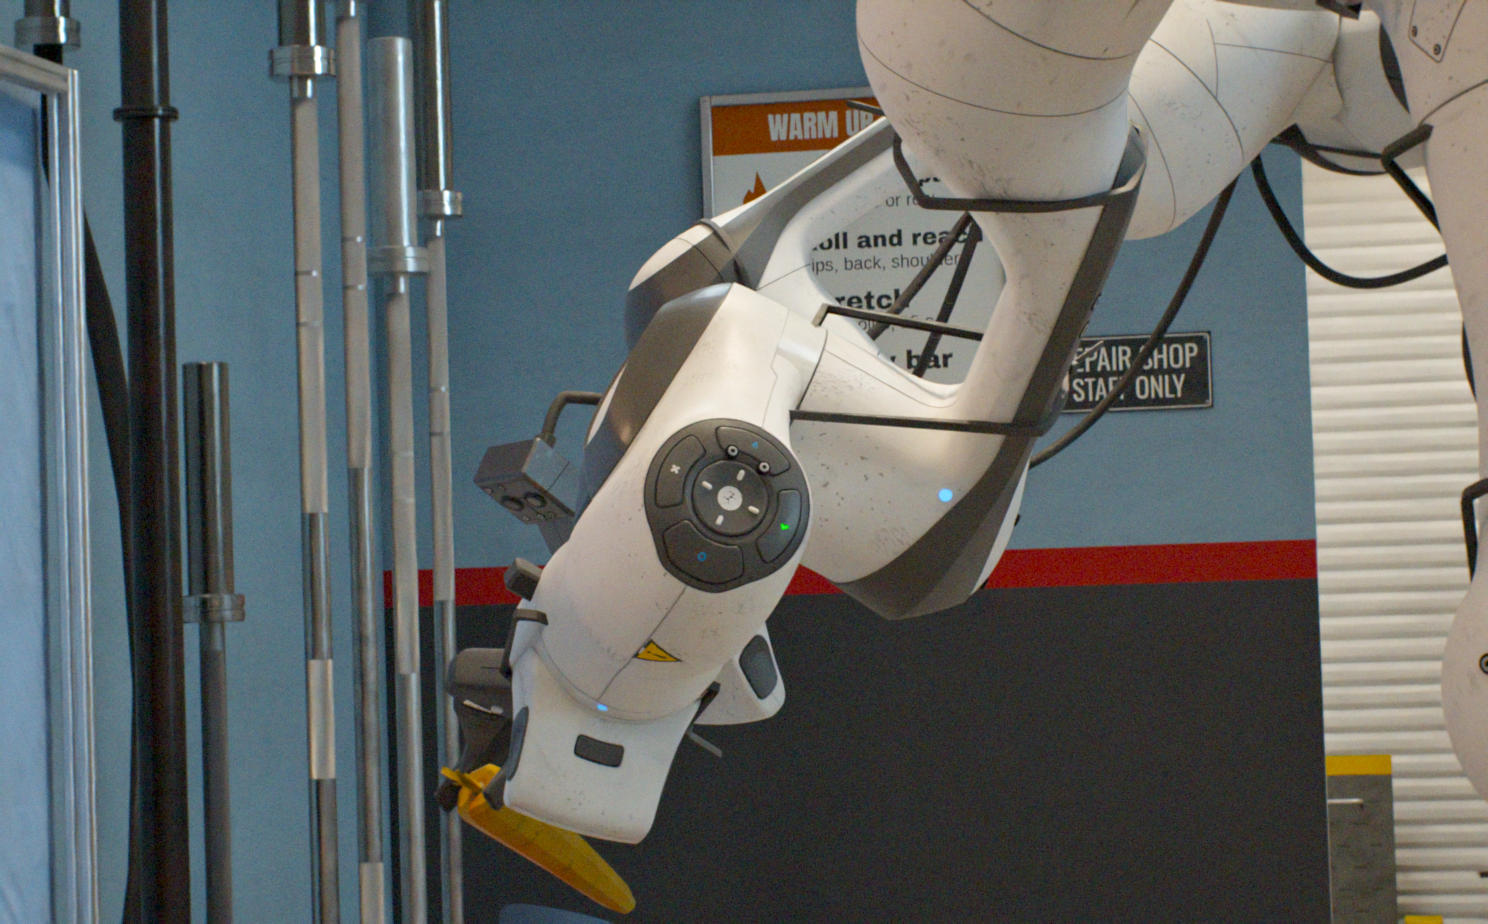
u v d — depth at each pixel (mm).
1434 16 1043
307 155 3355
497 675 1491
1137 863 5121
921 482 1387
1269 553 5101
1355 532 10648
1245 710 5099
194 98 4550
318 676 3334
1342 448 10676
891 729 5195
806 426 1383
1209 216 5135
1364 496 10662
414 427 5348
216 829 3514
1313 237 10739
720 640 1343
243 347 4712
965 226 1787
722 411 1335
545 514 1670
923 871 5179
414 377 5351
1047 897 5143
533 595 1422
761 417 1344
